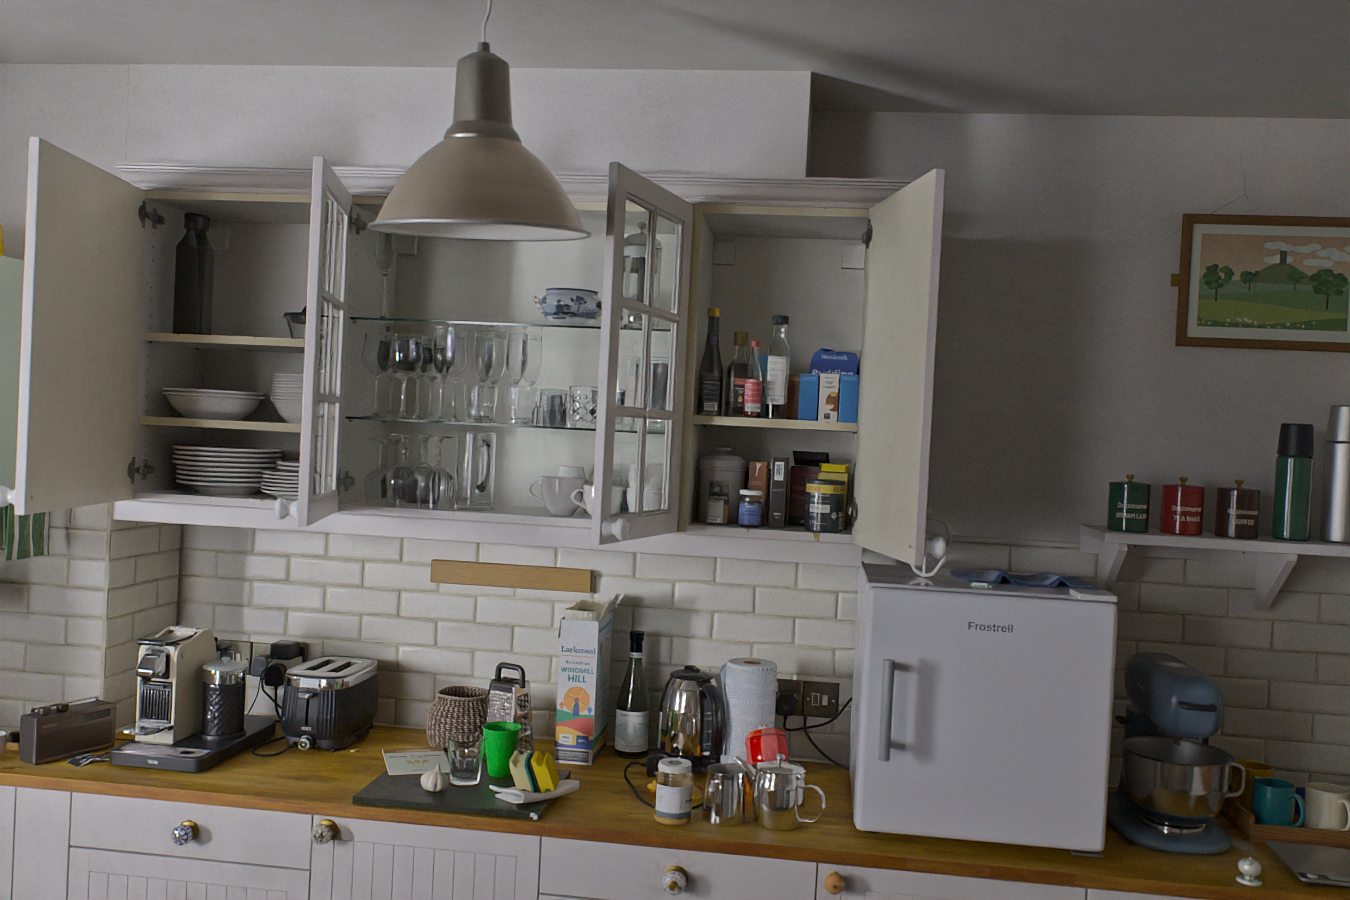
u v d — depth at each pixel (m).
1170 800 2.268
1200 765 2.247
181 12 2.318
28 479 2.206
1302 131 2.654
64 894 2.414
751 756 2.515
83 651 2.708
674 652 2.838
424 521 2.599
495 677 2.676
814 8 2.127
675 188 2.498
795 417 2.644
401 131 2.606
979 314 2.747
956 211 2.752
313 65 2.627
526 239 2.213
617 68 2.538
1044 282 2.728
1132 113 2.682
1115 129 2.704
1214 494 2.685
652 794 2.480
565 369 2.859
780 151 2.501
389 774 2.465
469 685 2.903
